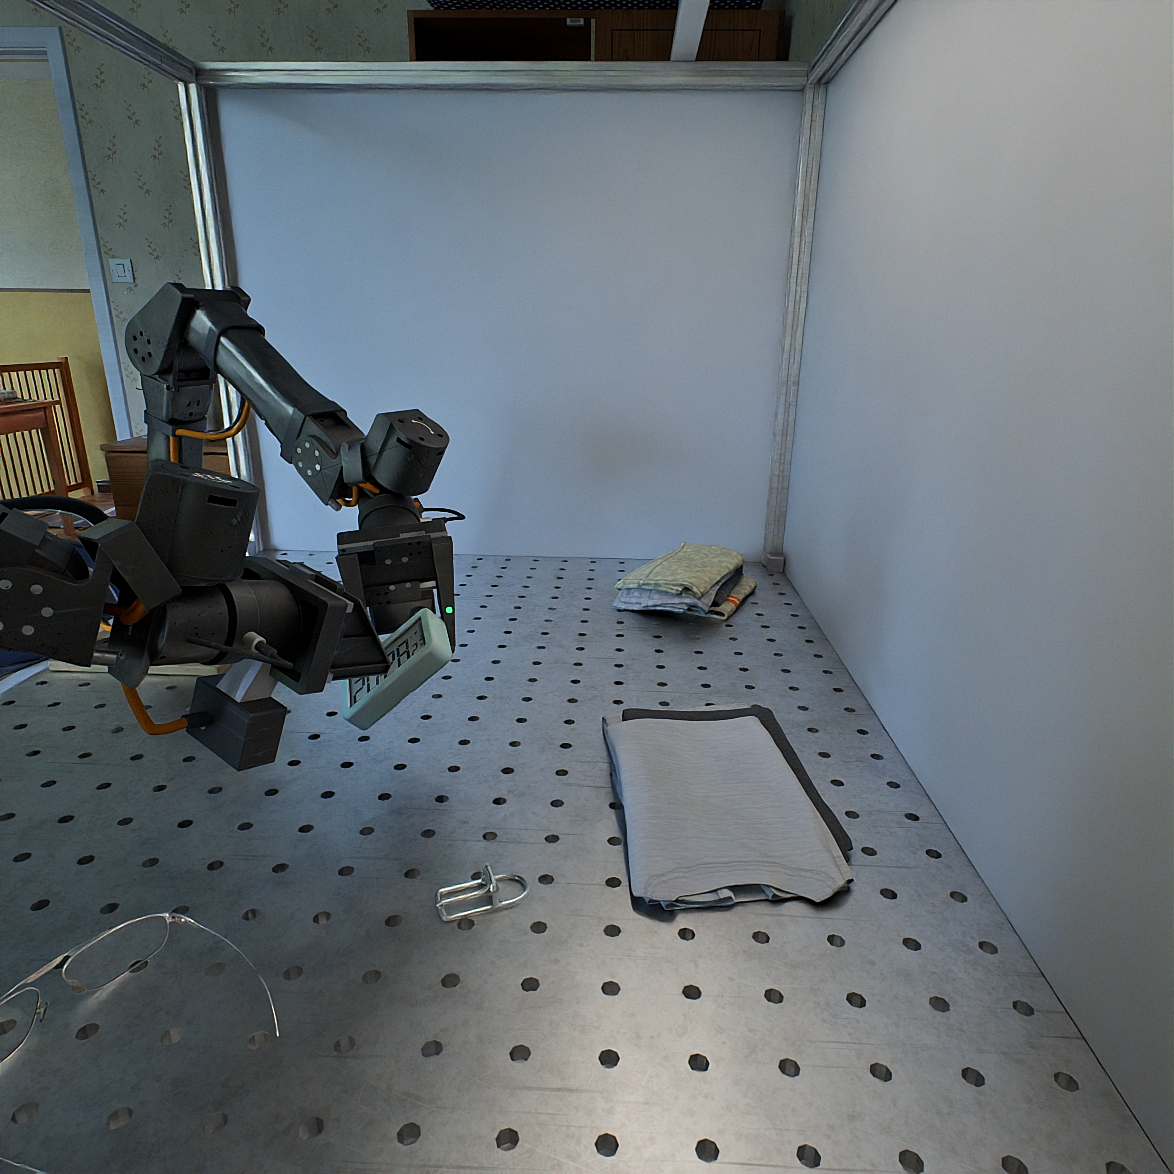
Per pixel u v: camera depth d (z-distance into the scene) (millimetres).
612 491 1397
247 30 2497
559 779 732
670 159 1223
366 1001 489
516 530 1429
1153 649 418
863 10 888
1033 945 529
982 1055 458
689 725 759
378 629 799
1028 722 543
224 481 487
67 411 5287
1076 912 481
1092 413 478
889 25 881
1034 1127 417
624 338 1312
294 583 555
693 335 1305
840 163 1072
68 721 826
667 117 1204
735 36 1964
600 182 1238
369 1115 418
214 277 1289
